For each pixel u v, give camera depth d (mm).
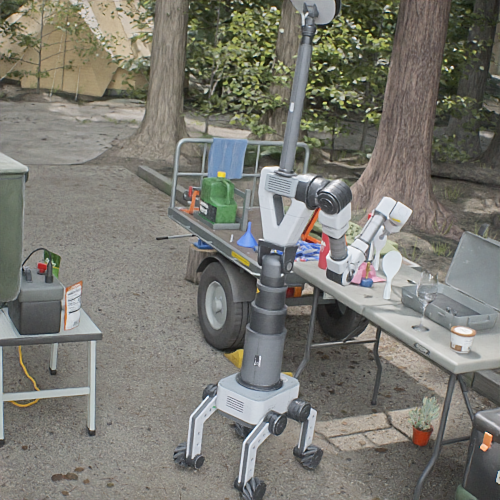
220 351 4791
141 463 3513
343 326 5056
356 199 8137
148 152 10211
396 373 4771
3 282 2738
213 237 4730
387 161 7903
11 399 3500
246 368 3423
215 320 4855
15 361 4311
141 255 6377
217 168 5327
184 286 5804
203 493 3349
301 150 10369
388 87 7894
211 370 4525
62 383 4143
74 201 7730
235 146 5343
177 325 5095
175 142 10335
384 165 7936
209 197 4939
